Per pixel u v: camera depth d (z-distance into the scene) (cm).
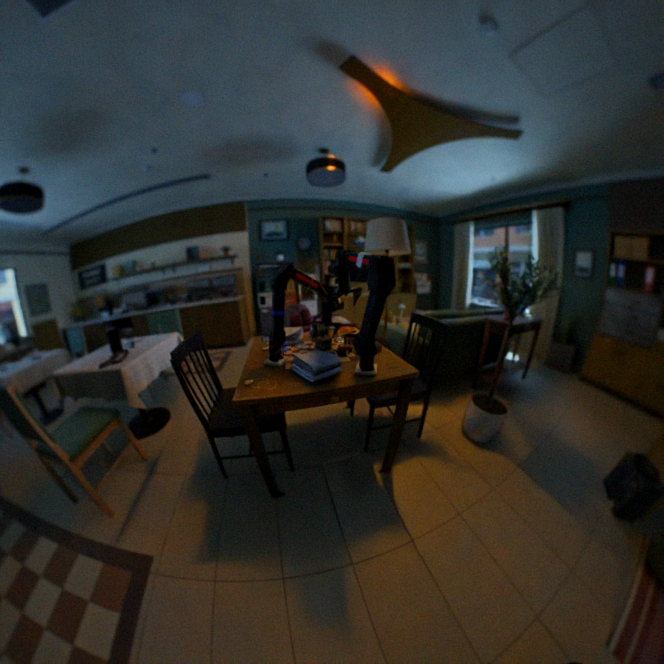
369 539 60.3
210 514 69.7
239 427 83.6
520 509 49.1
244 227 319.3
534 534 34.0
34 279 142.3
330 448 120.0
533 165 111.0
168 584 30.8
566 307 156.4
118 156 99.0
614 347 78.3
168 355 131.1
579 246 118.5
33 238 121.1
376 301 61.8
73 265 232.3
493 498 61.9
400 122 115.1
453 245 368.7
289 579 44.2
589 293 118.3
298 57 56.2
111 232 245.4
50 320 186.4
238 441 125.2
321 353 81.9
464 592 26.9
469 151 138.4
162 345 126.3
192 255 304.9
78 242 222.9
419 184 255.2
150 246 281.2
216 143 141.5
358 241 370.7
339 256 74.5
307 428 140.2
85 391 75.0
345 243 344.7
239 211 306.3
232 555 51.5
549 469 60.1
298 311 238.6
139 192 179.5
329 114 119.7
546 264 168.8
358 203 347.9
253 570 46.4
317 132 147.8
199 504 74.0
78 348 156.1
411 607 28.2
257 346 112.3
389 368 78.3
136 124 74.1
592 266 106.2
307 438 130.0
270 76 70.9
